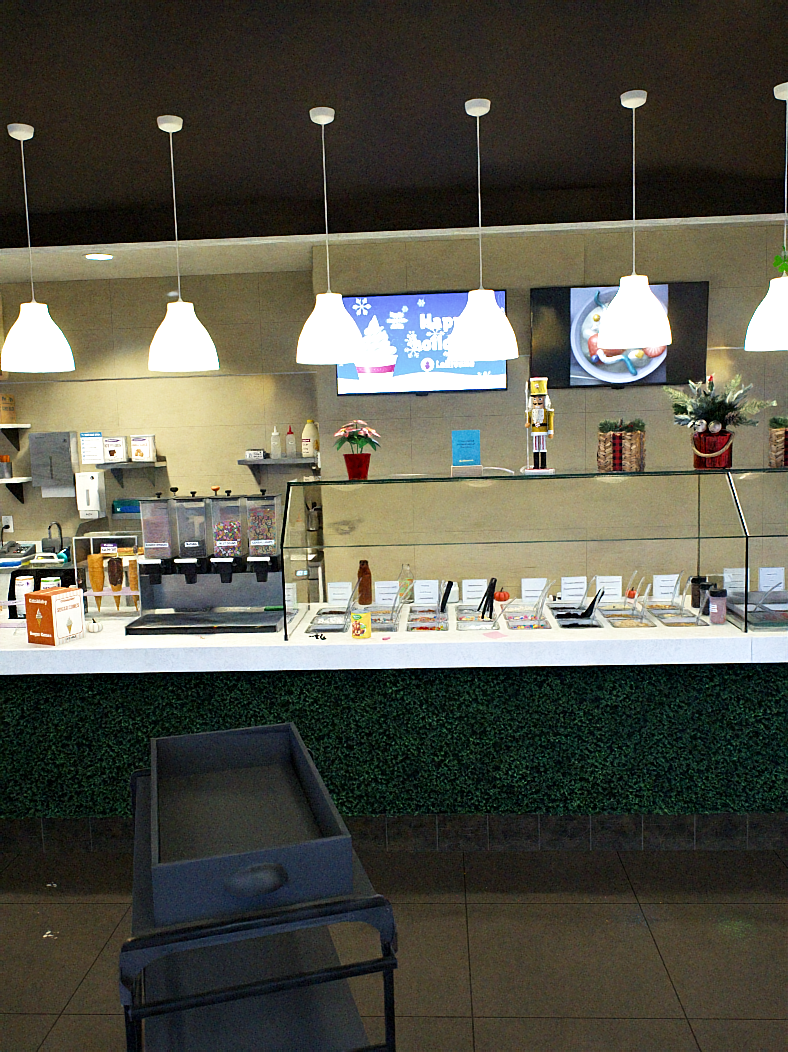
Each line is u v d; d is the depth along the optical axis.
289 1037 1.667
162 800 1.910
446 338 4.919
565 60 3.043
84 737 3.519
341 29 2.753
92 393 5.924
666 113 3.602
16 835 3.569
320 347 3.427
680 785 3.403
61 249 4.886
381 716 3.420
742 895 3.088
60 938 2.957
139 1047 1.522
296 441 5.884
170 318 3.517
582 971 2.689
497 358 3.642
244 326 5.818
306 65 3.015
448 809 3.445
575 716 3.384
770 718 3.341
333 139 3.792
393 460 5.109
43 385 5.937
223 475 5.937
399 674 3.418
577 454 5.047
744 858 3.346
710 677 3.352
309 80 3.145
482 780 3.447
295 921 1.437
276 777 2.017
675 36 2.880
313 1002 1.767
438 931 2.927
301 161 4.086
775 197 4.662
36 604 3.465
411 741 3.424
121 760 3.503
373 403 5.079
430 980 2.669
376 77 3.138
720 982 2.616
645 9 2.684
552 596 3.992
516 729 3.416
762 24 2.812
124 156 3.931
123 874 3.376
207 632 3.543
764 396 4.953
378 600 4.045
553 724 3.406
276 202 4.802
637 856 3.388
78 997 2.642
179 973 1.876
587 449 5.040
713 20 2.773
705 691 3.357
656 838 3.422
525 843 3.454
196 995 1.330
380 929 1.476
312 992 1.798
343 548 5.183
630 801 3.411
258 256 5.255
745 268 4.882
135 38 2.769
